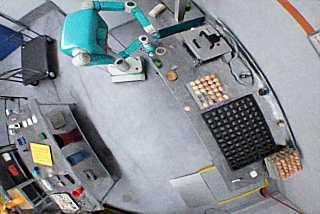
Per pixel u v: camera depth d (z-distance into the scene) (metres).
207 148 1.184
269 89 1.079
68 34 0.790
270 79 1.094
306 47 0.596
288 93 0.957
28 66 2.061
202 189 1.936
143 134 2.104
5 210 1.135
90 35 0.789
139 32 2.154
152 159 2.079
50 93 2.303
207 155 1.993
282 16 0.607
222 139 1.155
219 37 1.063
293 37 0.639
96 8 0.856
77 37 0.781
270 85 1.136
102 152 2.167
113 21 1.912
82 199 1.305
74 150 1.990
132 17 1.973
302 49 0.631
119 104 2.153
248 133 1.130
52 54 2.330
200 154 2.005
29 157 1.393
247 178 1.127
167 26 1.299
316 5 0.384
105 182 1.927
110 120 2.163
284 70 0.879
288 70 0.840
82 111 2.219
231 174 1.148
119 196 2.122
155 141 2.082
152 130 2.091
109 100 2.172
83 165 1.970
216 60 1.194
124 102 2.146
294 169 0.913
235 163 1.124
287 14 0.567
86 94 2.218
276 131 1.113
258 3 0.688
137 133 2.113
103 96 2.185
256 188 1.823
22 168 2.380
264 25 0.789
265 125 1.100
